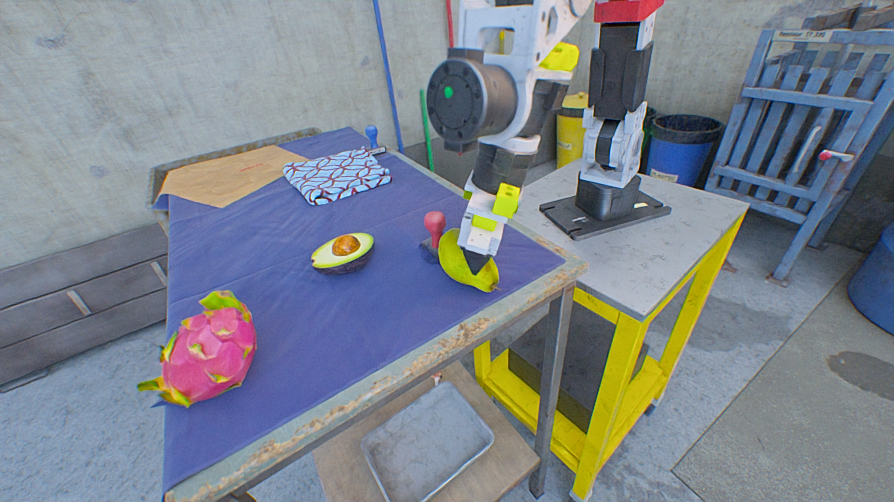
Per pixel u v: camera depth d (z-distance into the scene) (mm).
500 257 508
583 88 2423
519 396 930
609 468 971
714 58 1754
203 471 303
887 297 1214
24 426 1225
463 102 267
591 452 718
